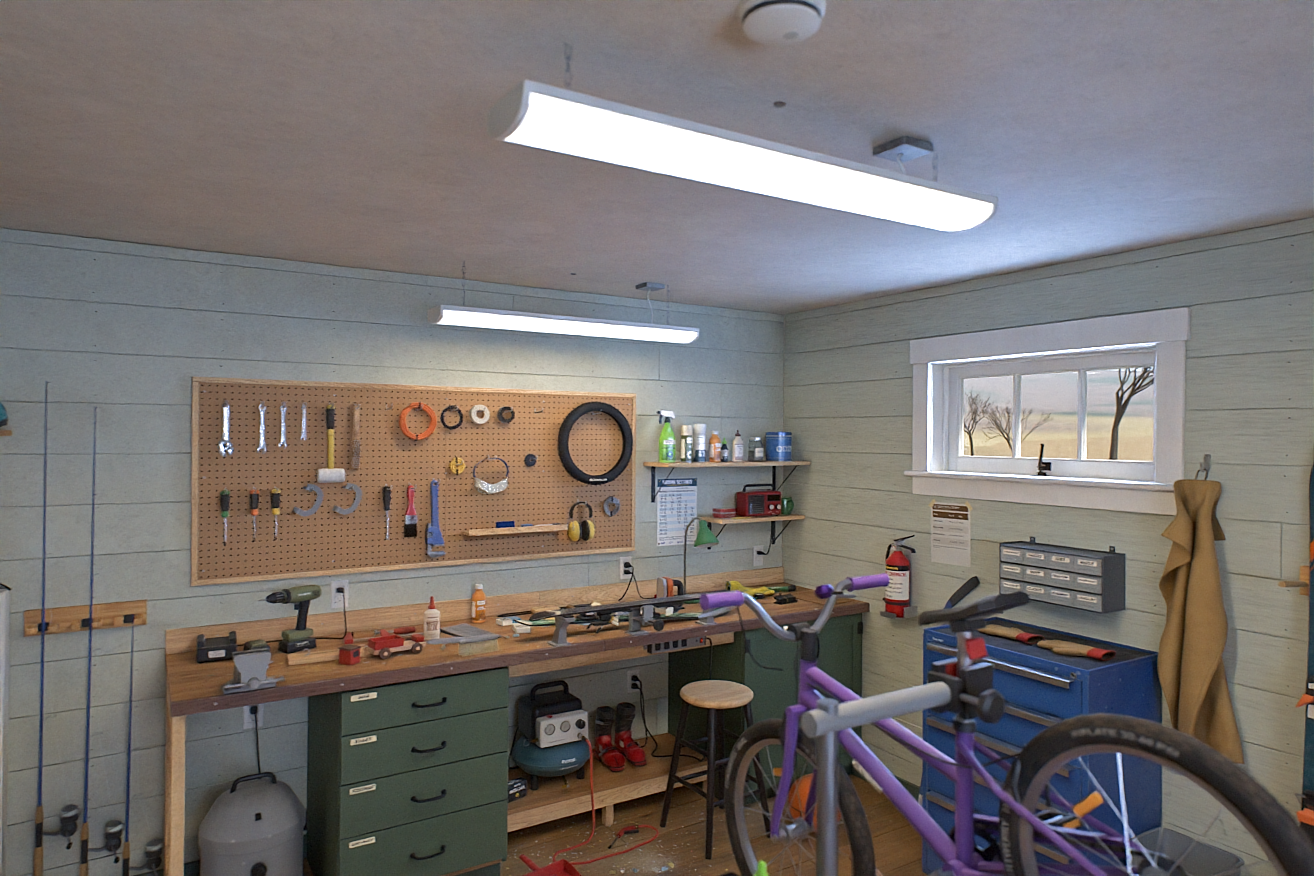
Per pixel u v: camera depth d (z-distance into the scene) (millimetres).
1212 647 2747
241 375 3270
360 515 3488
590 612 3290
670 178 2252
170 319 3143
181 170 2227
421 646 3155
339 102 1756
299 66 1587
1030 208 2528
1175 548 2872
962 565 3708
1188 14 1374
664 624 3657
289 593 3150
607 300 4136
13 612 2908
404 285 3604
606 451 4110
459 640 3115
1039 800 2865
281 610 3352
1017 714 2922
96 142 2020
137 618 3017
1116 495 3112
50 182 2351
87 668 3015
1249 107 1757
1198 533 2801
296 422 3355
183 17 1407
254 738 3304
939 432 3887
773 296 4143
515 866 3332
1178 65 1560
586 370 4075
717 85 1653
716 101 1732
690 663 4158
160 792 3137
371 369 3532
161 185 2364
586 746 3718
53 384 2957
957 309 3738
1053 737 1359
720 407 4511
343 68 1593
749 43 1477
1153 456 3124
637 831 3608
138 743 3099
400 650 3117
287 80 1650
